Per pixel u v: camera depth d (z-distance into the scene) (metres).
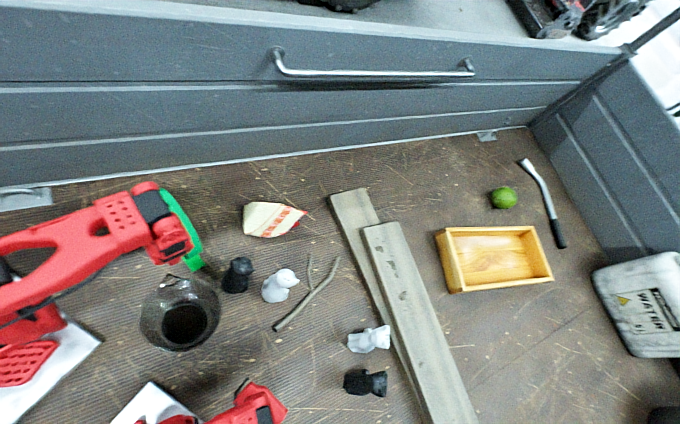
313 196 0.715
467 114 0.896
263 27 0.413
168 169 0.617
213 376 0.516
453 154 0.955
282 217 0.594
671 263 0.822
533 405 0.726
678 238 0.896
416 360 0.612
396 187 0.819
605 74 0.954
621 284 0.897
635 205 0.961
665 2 5.510
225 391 0.515
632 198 0.963
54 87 0.388
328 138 0.736
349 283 0.668
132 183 0.581
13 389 0.415
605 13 2.938
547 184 1.082
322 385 0.573
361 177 0.788
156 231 0.327
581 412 0.770
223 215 0.622
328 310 0.630
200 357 0.519
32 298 0.275
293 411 0.540
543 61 0.773
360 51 0.516
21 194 0.509
